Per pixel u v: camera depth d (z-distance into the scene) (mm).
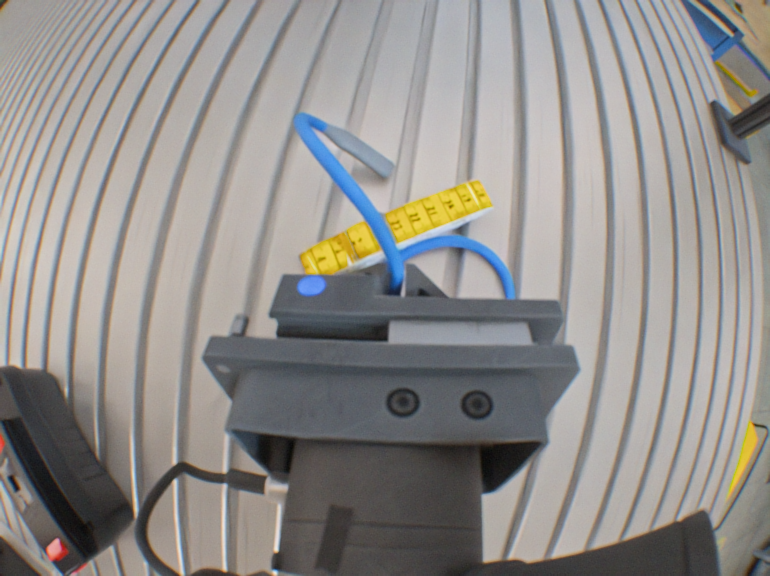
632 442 188
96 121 197
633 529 181
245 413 81
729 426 191
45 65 204
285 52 206
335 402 84
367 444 79
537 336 102
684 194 209
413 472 74
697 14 564
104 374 188
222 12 222
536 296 195
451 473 77
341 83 205
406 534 63
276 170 199
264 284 190
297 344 92
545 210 201
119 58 205
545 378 88
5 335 176
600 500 183
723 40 584
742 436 191
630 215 204
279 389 86
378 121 202
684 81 233
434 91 206
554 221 200
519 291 196
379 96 204
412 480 73
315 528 67
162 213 193
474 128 207
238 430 87
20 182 191
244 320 105
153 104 200
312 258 175
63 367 178
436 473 75
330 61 206
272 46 210
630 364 193
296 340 93
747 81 1029
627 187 206
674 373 194
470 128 217
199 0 220
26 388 139
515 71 225
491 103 207
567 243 208
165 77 202
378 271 140
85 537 117
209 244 203
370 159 187
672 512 182
